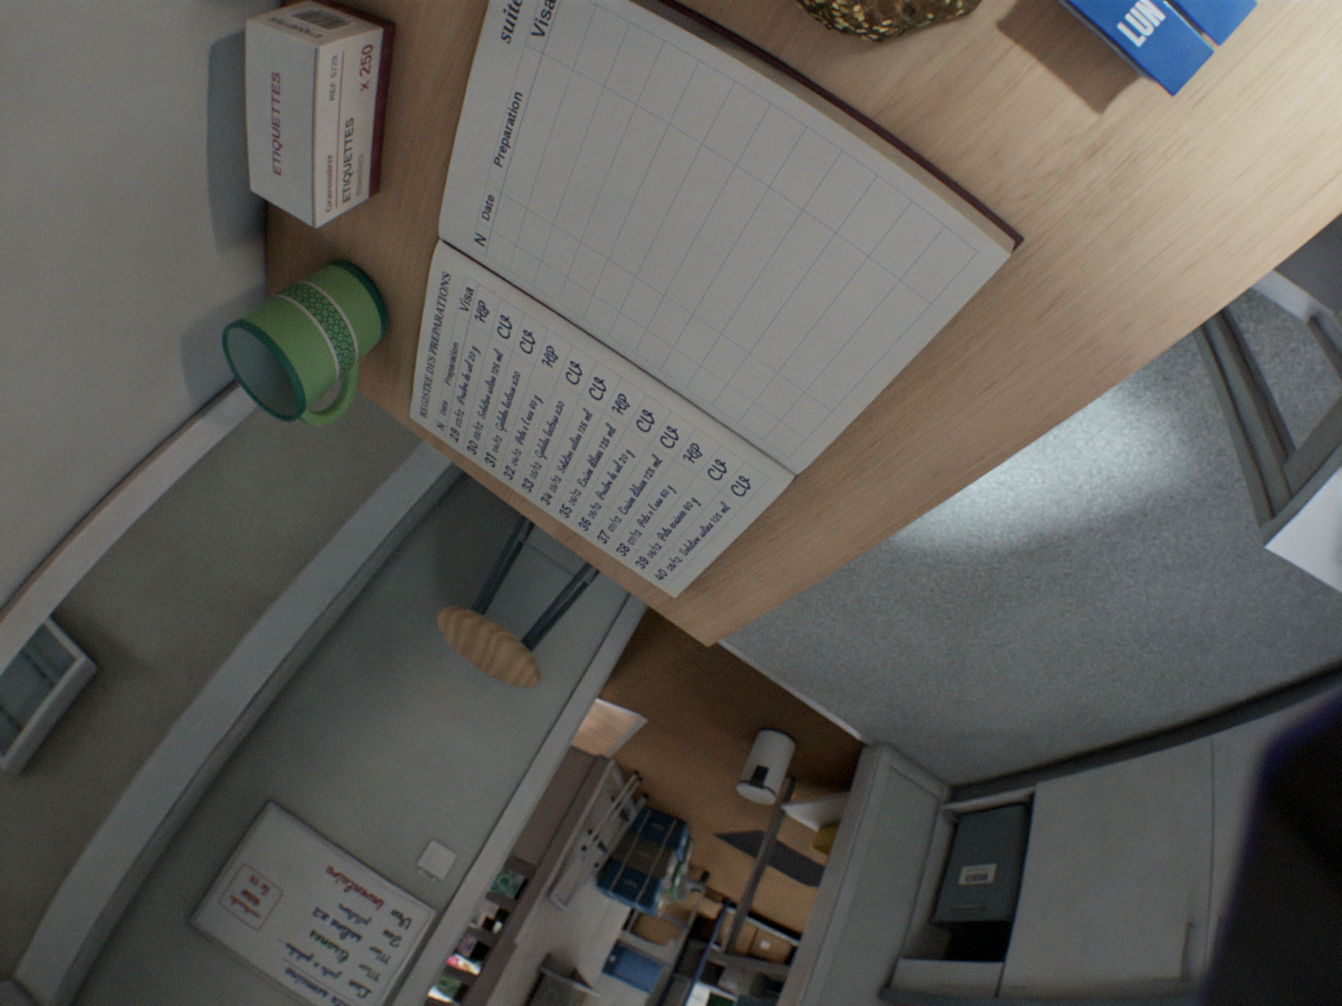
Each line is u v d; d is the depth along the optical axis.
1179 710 1.597
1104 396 1.135
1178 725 1.640
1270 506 0.381
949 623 1.771
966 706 2.007
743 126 0.275
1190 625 1.388
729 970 2.254
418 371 0.499
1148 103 0.201
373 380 0.562
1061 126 0.227
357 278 0.460
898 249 0.286
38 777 1.094
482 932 3.111
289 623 1.420
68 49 0.197
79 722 1.218
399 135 0.365
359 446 1.966
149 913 1.107
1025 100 0.227
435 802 1.602
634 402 0.427
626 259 0.352
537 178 0.336
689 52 0.258
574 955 3.888
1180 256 0.237
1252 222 0.208
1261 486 0.396
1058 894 1.595
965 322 0.311
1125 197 0.233
